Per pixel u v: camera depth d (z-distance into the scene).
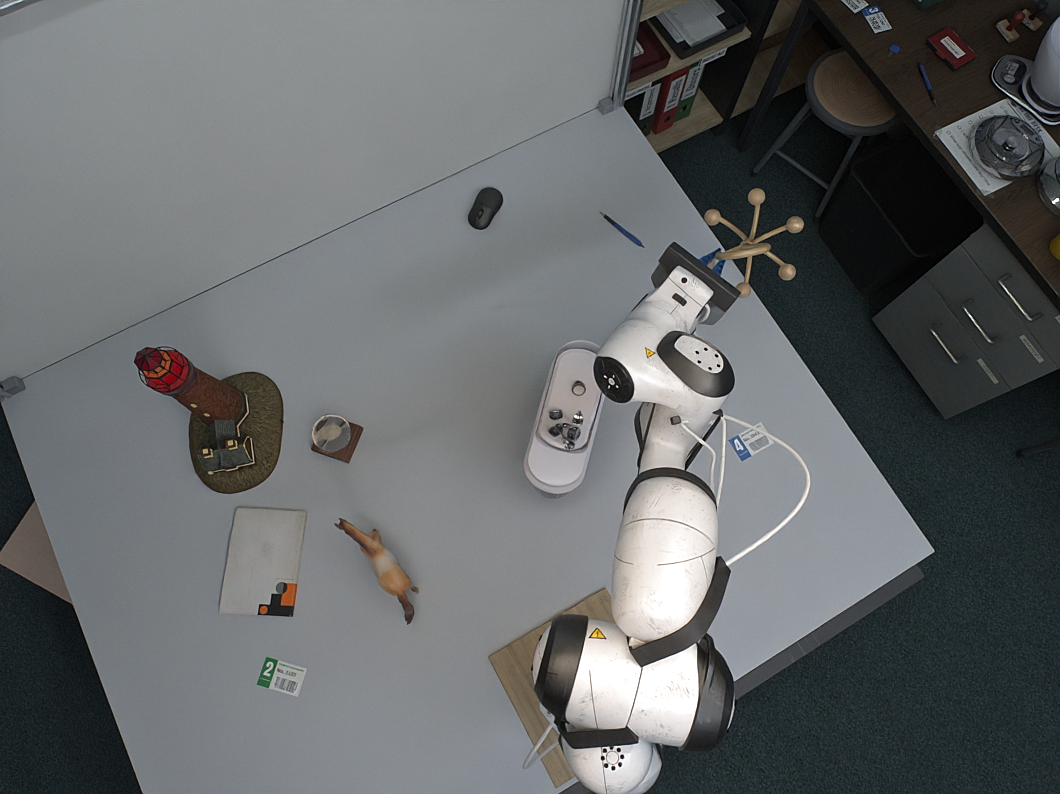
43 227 1.204
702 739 0.705
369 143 1.448
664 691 0.704
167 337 1.561
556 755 1.325
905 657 2.154
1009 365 1.959
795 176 2.641
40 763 2.017
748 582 1.435
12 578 2.164
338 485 1.474
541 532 1.455
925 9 1.936
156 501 1.456
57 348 1.500
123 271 1.401
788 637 1.405
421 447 1.501
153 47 1.025
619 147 1.727
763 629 1.409
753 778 2.048
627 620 0.704
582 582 1.428
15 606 2.141
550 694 0.720
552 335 1.581
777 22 2.273
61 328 1.452
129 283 1.441
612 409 1.534
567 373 1.291
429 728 1.344
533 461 1.267
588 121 1.747
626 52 1.572
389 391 1.535
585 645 0.726
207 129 1.205
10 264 1.236
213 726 1.336
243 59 1.122
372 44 1.229
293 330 1.572
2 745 2.028
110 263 1.363
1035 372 1.887
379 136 1.445
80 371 1.534
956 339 2.098
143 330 1.564
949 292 2.033
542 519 1.463
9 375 1.494
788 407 1.544
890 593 1.437
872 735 2.088
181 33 1.029
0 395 1.500
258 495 1.464
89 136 1.098
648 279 1.626
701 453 1.510
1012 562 2.244
